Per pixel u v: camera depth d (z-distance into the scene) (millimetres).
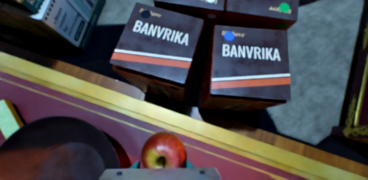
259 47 518
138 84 679
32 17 677
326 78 956
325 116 925
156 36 517
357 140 815
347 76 958
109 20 1009
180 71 490
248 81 492
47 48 983
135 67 489
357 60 903
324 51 980
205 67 702
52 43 987
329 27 1002
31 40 990
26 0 626
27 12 678
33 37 986
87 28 941
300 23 1006
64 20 781
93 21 971
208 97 528
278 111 929
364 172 890
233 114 927
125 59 495
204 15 583
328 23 1006
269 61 508
